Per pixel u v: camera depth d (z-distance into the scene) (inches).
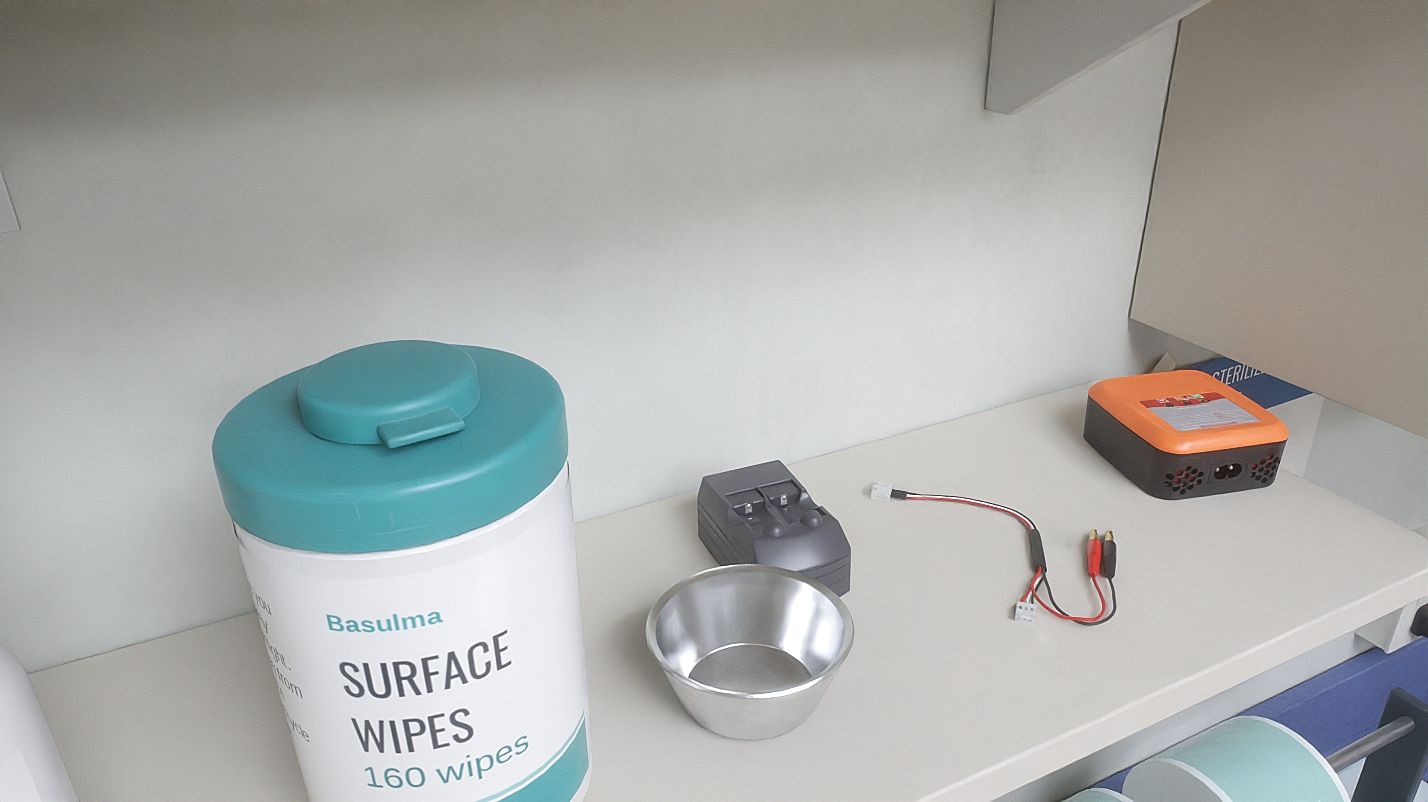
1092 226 25.22
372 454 11.29
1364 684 41.57
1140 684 16.75
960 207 23.05
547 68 17.61
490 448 11.37
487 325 18.95
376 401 11.42
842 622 16.25
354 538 10.80
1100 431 23.45
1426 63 19.31
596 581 19.56
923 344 24.17
